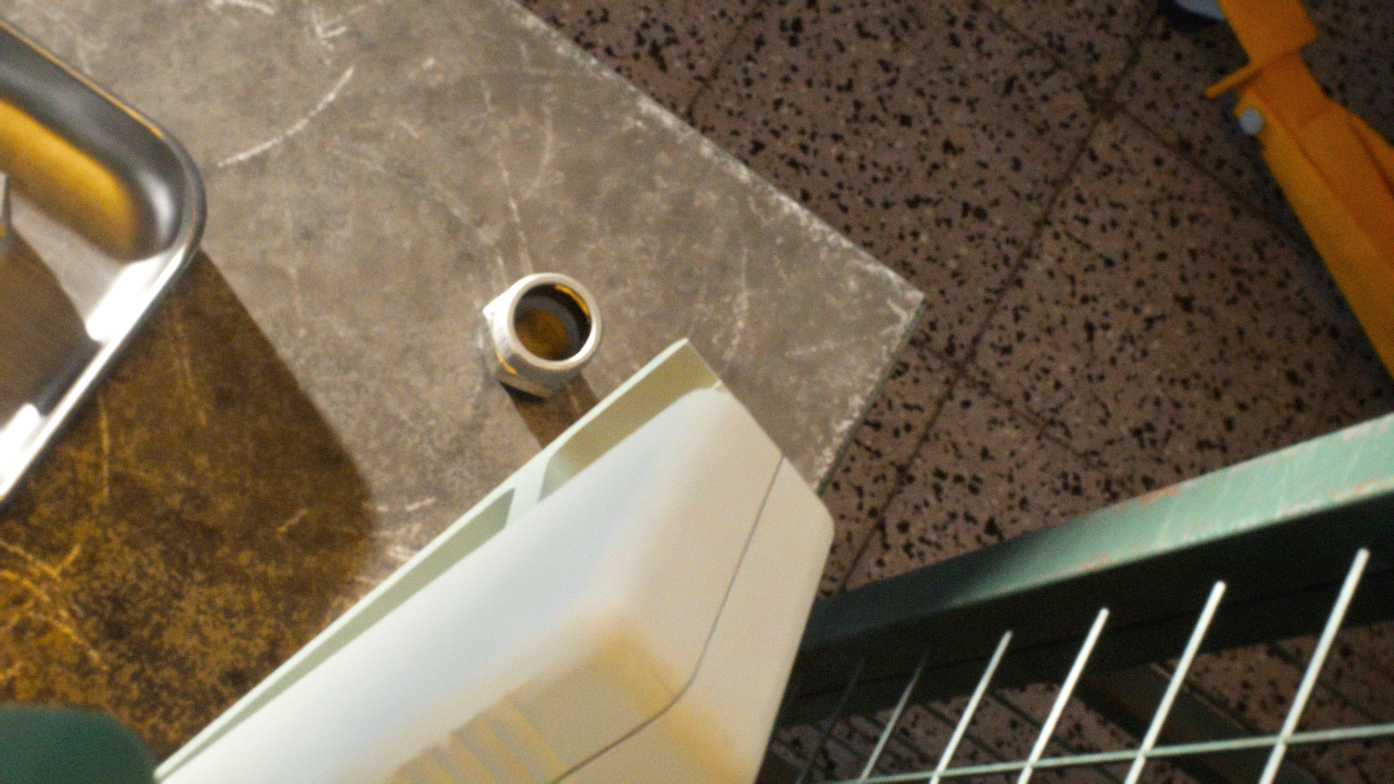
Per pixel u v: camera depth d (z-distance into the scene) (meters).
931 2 1.602
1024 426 1.533
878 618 0.904
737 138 1.513
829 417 0.518
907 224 1.544
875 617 0.909
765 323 0.518
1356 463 0.594
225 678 0.452
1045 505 1.522
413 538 0.474
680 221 0.517
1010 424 1.530
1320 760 1.546
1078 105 1.624
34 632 0.441
